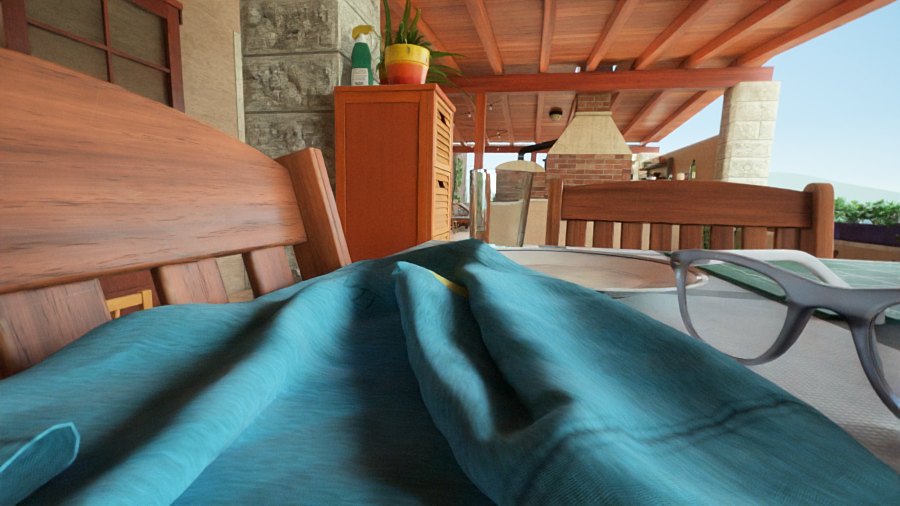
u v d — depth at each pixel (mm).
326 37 1592
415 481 86
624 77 5449
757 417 111
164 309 160
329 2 1580
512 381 112
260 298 228
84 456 91
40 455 89
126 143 227
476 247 252
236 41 3334
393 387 131
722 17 3825
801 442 102
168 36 2674
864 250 3105
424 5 3609
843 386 146
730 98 5212
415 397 124
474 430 86
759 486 85
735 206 805
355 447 98
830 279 222
